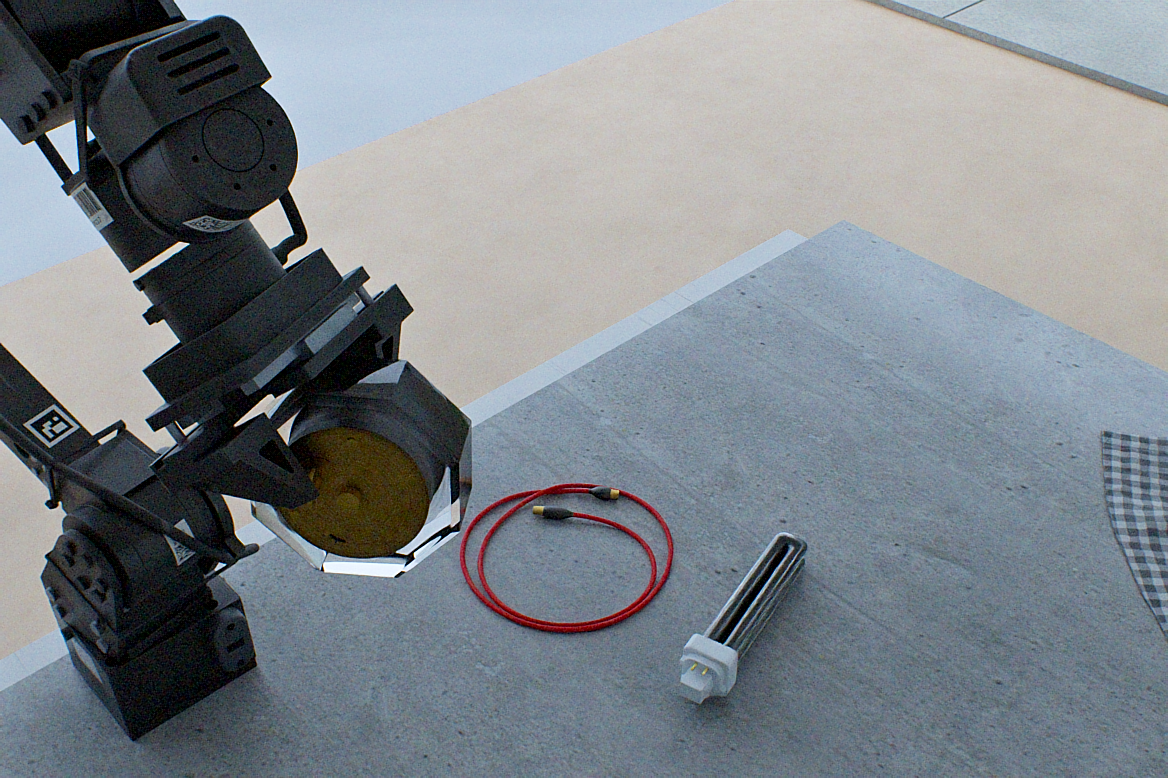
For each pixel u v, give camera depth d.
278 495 0.589
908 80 3.549
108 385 2.573
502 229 2.996
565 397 1.151
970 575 0.974
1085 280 2.776
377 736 0.873
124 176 0.542
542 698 0.894
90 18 0.560
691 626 0.941
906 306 1.247
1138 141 3.248
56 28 0.549
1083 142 3.251
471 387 2.540
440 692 0.900
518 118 3.429
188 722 0.886
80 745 0.873
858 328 1.221
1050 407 1.124
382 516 0.616
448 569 0.992
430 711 0.888
